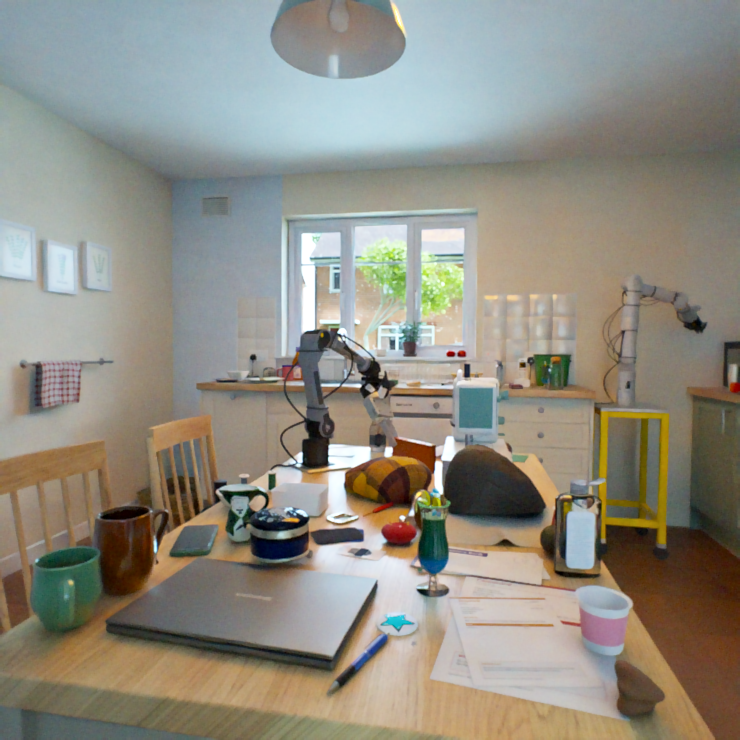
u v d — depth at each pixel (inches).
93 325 124.00
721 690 68.65
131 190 137.11
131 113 111.19
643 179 132.03
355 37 55.97
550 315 137.05
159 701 22.45
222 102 105.87
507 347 139.33
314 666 24.48
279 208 149.67
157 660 25.02
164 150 131.85
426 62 90.53
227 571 33.32
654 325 132.79
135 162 138.56
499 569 35.30
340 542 40.51
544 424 117.25
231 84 98.63
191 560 36.84
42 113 108.36
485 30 81.35
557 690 22.98
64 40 84.93
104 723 24.80
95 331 124.69
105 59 90.43
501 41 84.21
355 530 42.87
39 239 108.09
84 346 121.20
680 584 99.89
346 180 145.85
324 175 146.93
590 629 25.95
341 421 125.77
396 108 107.87
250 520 36.36
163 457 153.39
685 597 94.60
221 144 127.67
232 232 152.53
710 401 121.68
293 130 119.15
